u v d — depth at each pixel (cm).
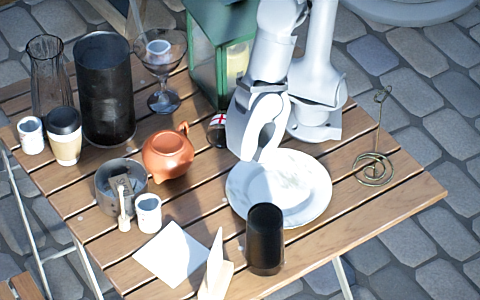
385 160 258.3
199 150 260.5
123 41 252.7
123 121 257.5
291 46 224.3
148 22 392.2
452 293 327.7
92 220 249.2
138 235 246.8
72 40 388.2
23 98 305.3
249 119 224.6
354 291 328.3
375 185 253.8
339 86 254.0
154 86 271.9
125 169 253.8
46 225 343.1
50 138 252.6
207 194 253.1
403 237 339.1
